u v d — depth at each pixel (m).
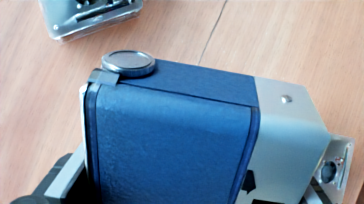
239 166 0.075
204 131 0.071
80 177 0.086
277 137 0.069
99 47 0.299
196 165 0.077
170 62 0.093
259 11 0.343
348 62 0.376
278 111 0.074
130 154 0.079
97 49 0.298
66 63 0.290
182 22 0.320
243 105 0.075
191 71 0.089
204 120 0.071
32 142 0.282
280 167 0.073
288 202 0.079
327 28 0.368
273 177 0.075
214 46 0.329
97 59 0.298
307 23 0.360
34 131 0.282
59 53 0.289
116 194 0.088
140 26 0.309
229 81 0.086
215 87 0.081
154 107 0.071
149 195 0.086
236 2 0.335
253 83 0.087
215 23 0.329
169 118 0.071
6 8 0.274
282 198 0.079
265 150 0.071
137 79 0.079
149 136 0.075
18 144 0.278
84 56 0.295
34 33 0.282
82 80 0.295
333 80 0.370
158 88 0.076
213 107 0.072
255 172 0.075
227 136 0.071
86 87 0.074
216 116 0.071
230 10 0.334
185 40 0.321
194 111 0.071
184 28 0.320
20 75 0.279
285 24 0.351
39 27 0.283
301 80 0.357
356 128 0.380
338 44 0.372
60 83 0.289
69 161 0.091
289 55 0.353
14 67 0.277
